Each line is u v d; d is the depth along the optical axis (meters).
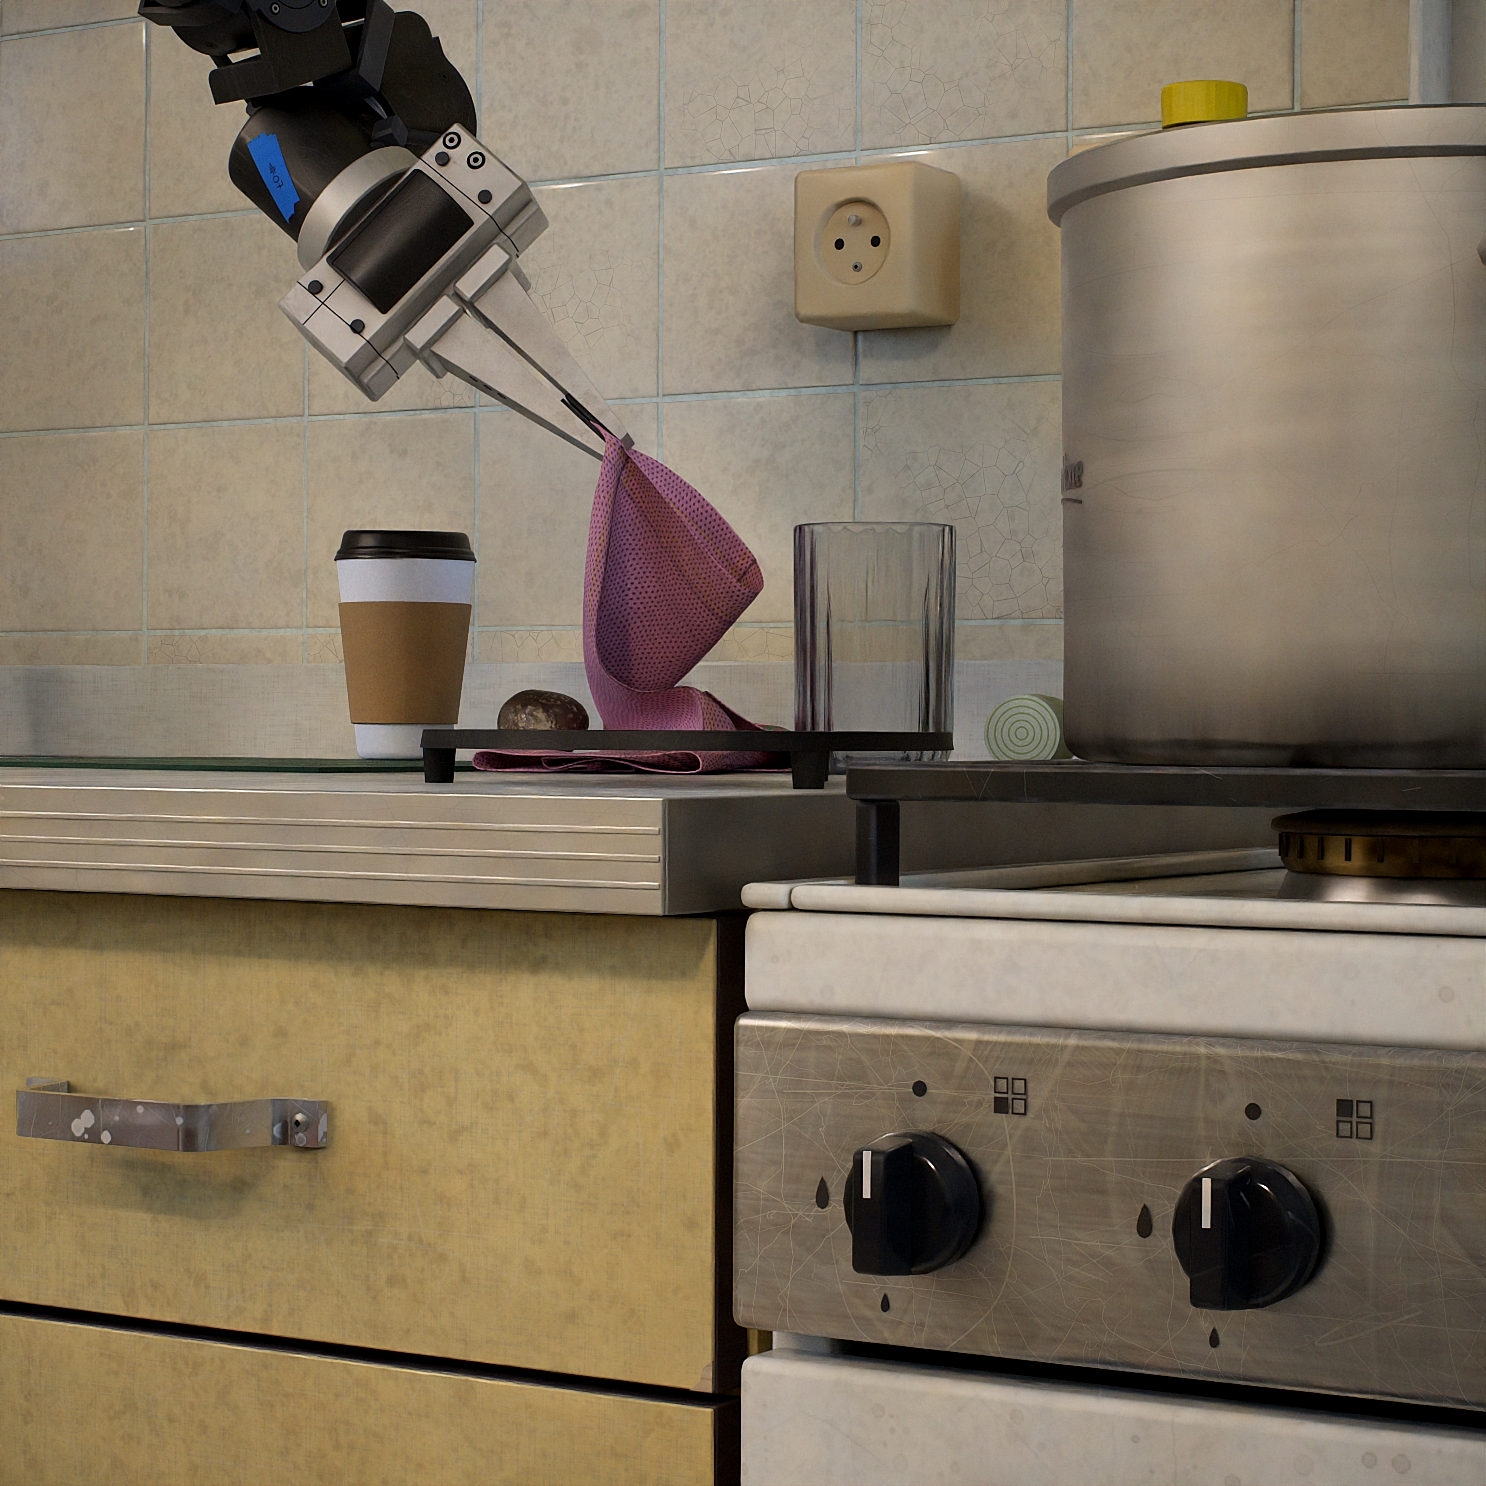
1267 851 1.211
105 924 1.081
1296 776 0.881
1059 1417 0.882
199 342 1.819
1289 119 0.891
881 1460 0.910
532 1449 0.994
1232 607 0.908
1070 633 0.979
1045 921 0.893
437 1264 1.012
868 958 0.916
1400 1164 0.833
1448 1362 0.826
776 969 0.931
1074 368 0.971
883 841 0.957
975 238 1.572
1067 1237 0.880
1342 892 0.959
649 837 0.936
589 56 1.686
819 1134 0.920
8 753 1.871
